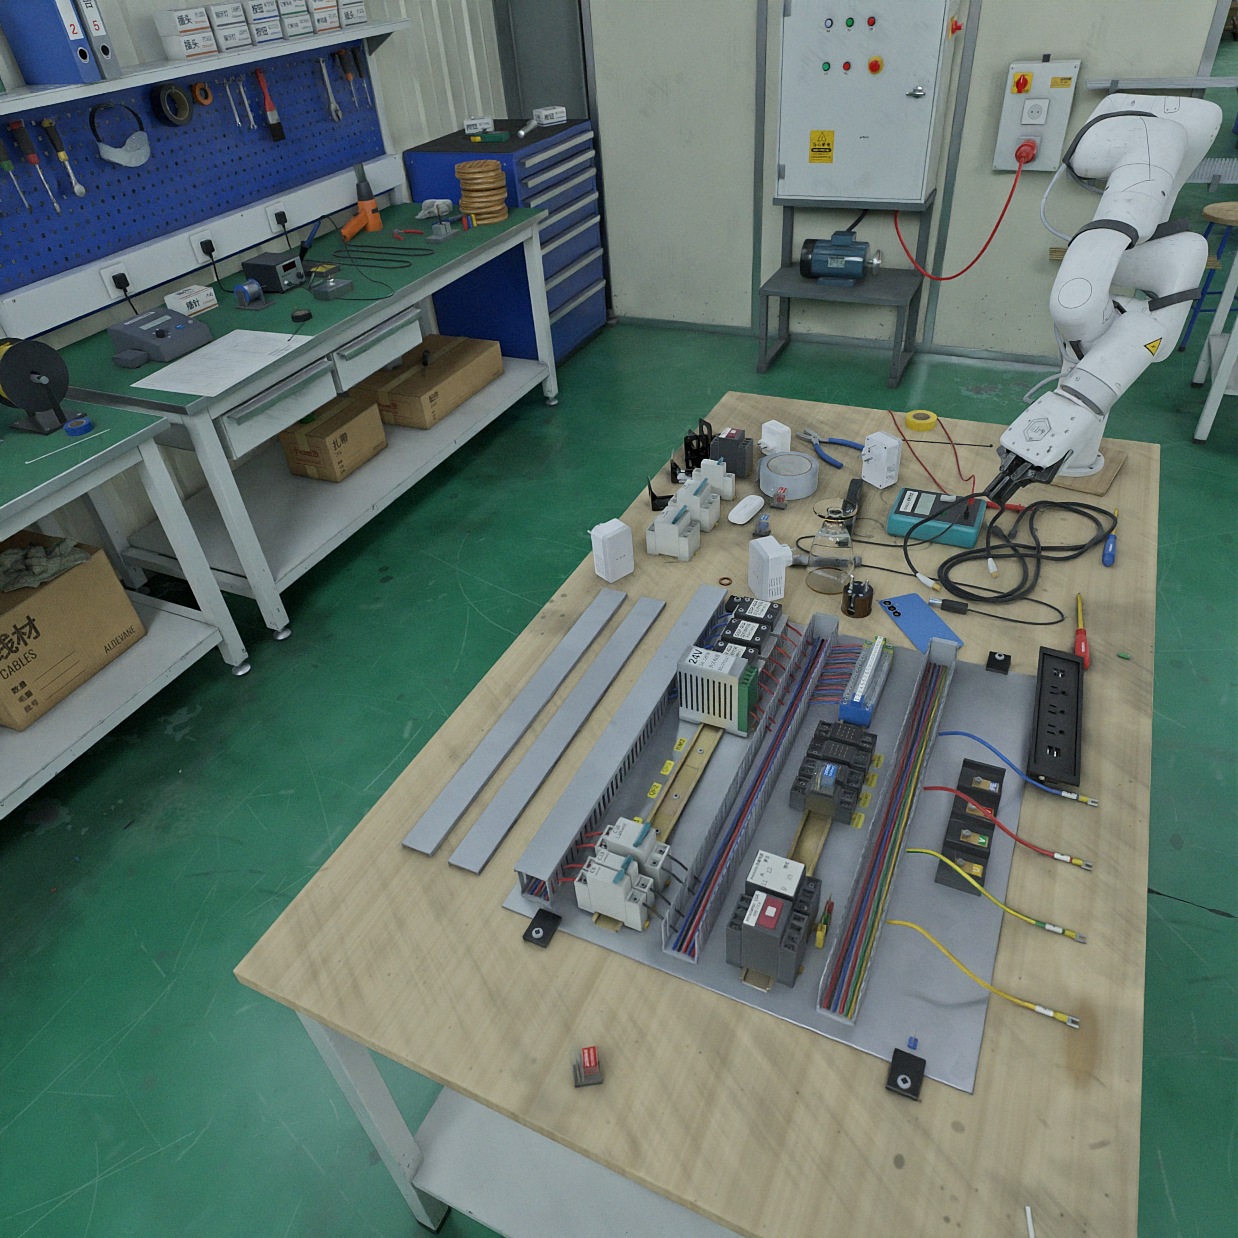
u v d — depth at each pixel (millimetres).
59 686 2343
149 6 2736
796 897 936
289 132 3233
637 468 3520
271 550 2872
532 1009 932
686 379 4154
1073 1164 782
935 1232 751
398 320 2933
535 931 990
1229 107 7835
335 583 3046
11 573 2289
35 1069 1774
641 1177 803
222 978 1901
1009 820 1070
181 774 2386
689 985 940
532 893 1035
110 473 2156
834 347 4318
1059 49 3318
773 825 1091
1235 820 2019
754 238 4214
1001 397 3764
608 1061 884
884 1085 846
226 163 3029
